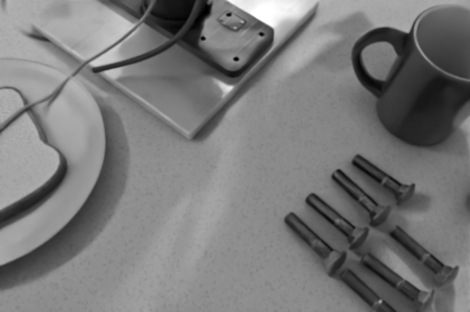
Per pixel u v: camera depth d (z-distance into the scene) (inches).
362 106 16.39
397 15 18.73
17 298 12.68
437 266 12.97
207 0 16.94
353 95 16.62
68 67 16.76
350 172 15.04
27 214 13.56
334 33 18.11
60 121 15.21
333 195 14.61
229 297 12.92
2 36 17.38
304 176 14.91
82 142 14.72
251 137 15.57
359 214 14.32
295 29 17.78
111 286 12.94
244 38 16.62
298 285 13.16
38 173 13.77
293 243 13.77
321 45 17.76
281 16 17.79
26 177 13.69
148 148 15.20
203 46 16.36
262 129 15.75
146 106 15.67
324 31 18.14
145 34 17.06
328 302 12.95
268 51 16.87
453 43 14.88
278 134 15.67
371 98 16.58
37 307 12.59
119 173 14.71
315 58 17.42
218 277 13.18
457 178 15.08
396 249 13.80
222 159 15.10
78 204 13.32
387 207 13.51
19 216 13.54
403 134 15.28
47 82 15.72
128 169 14.79
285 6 18.07
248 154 15.24
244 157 15.17
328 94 16.60
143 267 13.24
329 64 17.30
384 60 17.51
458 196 14.76
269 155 15.25
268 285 13.12
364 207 13.96
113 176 14.65
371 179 14.95
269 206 14.34
